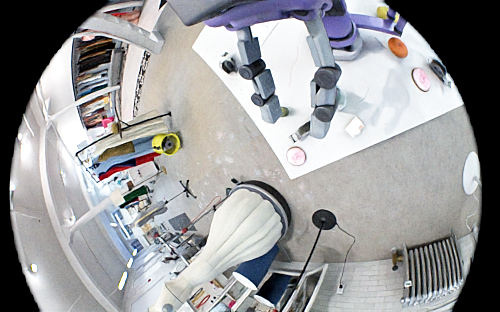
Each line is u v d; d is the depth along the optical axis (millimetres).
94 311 1281
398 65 102
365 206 990
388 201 818
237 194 1519
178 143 2143
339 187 1089
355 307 822
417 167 528
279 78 350
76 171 5050
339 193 1113
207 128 1693
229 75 433
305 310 938
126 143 1767
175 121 2039
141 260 8403
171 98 1805
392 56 97
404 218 738
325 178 1138
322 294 1222
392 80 148
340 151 364
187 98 1612
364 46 138
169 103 1899
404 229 759
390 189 772
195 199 2974
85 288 1588
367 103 240
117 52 1724
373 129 266
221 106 1391
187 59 1230
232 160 1723
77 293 1111
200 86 1385
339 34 114
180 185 3138
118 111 4761
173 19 825
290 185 1407
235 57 373
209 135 1738
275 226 1438
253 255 1348
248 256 1328
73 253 1723
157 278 3950
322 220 1317
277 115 114
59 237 1438
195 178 2515
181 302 868
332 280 1307
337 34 117
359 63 185
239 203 1419
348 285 1104
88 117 3766
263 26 247
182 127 2002
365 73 193
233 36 315
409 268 600
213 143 1770
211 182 2251
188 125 1889
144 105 2508
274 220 1389
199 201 2894
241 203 1389
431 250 427
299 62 285
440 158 316
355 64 195
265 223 1353
